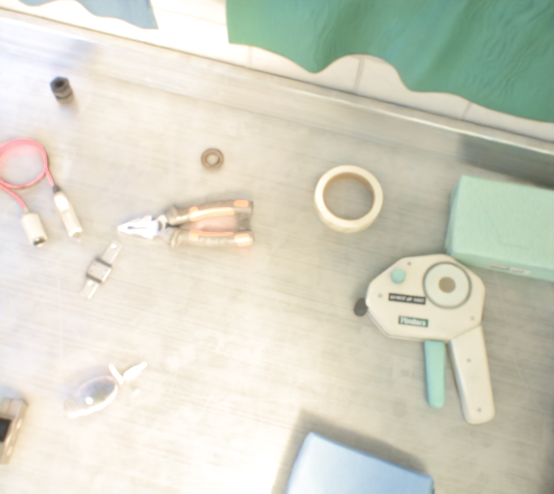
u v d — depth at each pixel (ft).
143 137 3.791
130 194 3.688
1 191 3.674
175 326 3.478
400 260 3.492
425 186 3.745
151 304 3.509
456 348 3.374
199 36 3.487
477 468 3.307
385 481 3.087
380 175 3.758
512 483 3.291
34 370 3.395
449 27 2.455
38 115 3.815
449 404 3.395
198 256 3.593
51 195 3.675
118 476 3.256
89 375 3.394
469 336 3.393
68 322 3.471
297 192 3.715
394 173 3.763
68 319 3.476
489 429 3.364
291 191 3.716
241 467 3.282
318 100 3.586
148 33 3.573
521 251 3.470
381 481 3.086
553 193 3.570
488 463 3.316
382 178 3.752
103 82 3.888
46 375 3.389
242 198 3.697
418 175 3.763
